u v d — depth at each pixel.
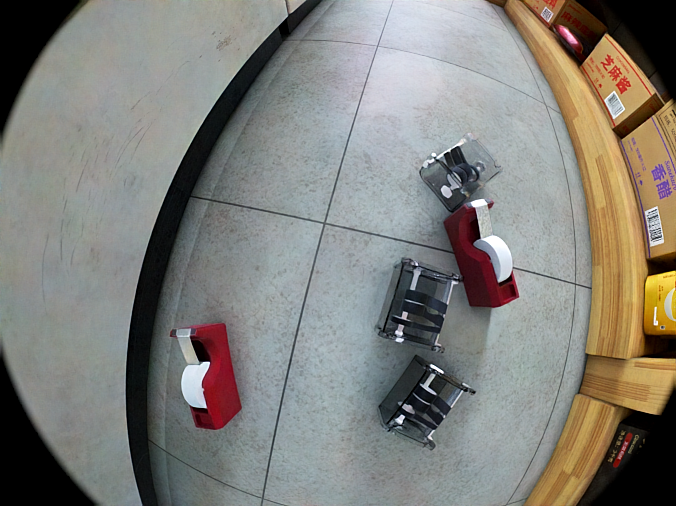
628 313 0.220
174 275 0.369
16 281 0.066
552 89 0.500
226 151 0.430
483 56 0.526
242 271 0.371
